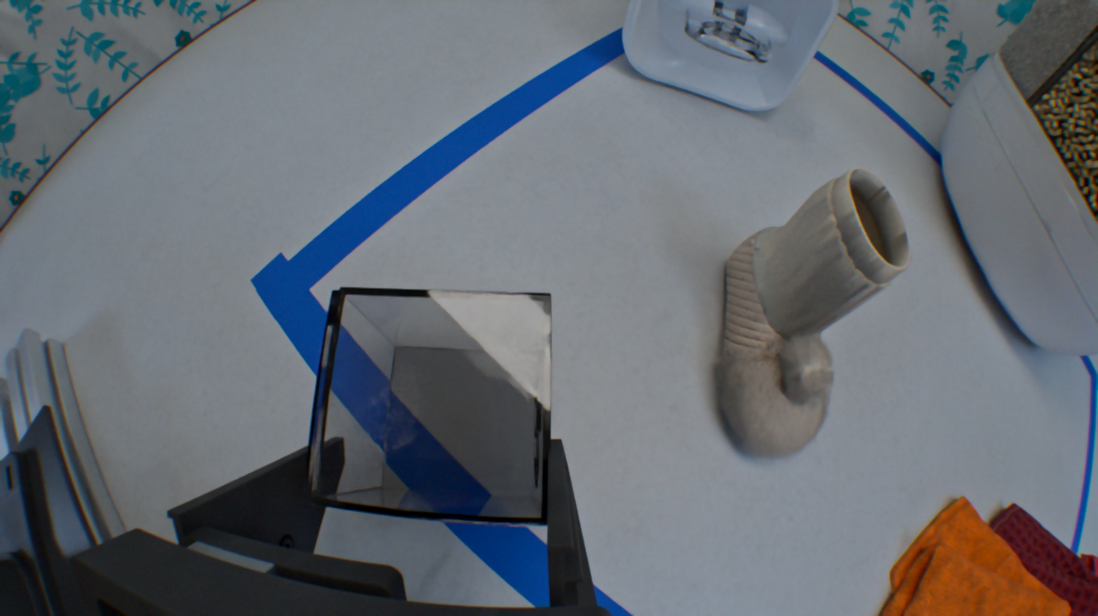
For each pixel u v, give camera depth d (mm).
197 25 336
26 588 79
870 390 202
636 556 170
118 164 269
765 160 270
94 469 161
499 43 314
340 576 60
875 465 183
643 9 246
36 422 133
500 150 264
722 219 247
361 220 241
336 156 262
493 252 234
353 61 306
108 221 243
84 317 208
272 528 94
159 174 260
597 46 315
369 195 248
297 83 297
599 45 316
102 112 300
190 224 240
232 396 195
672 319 220
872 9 356
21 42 167
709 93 284
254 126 277
